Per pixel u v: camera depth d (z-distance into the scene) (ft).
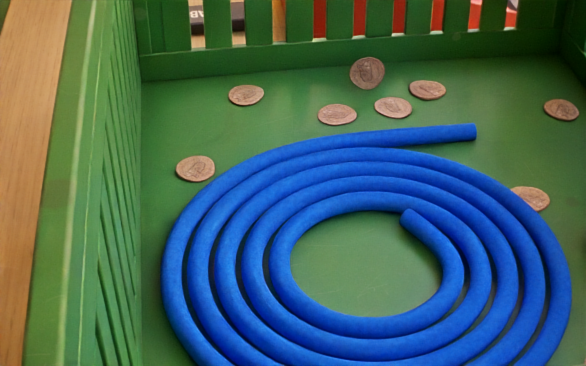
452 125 1.663
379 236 1.467
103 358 0.856
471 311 1.290
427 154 1.593
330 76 1.862
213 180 1.537
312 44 1.850
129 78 1.523
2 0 2.408
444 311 1.306
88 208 0.835
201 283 1.338
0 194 1.641
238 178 1.554
